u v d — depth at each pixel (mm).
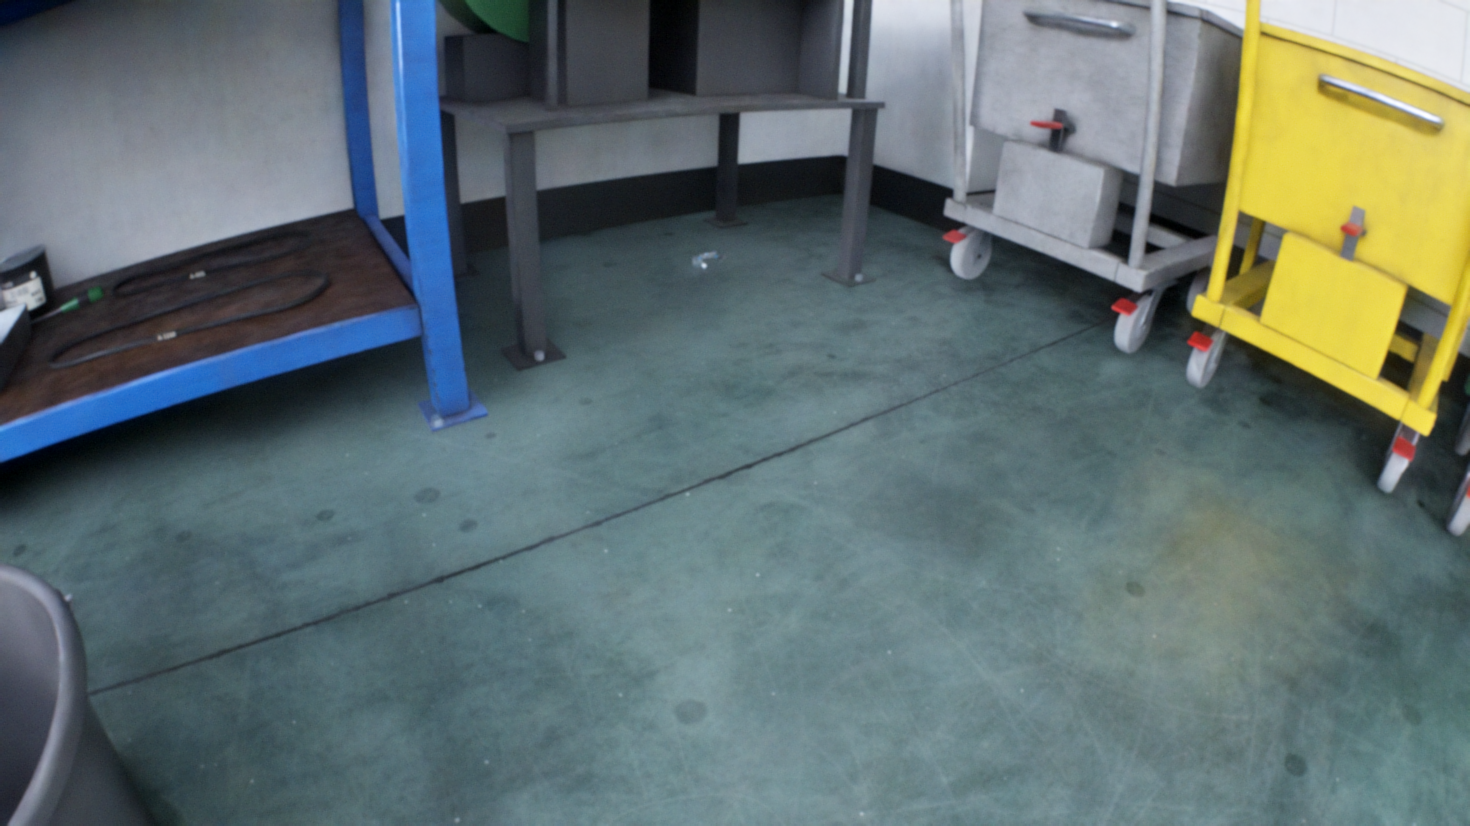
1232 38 1114
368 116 1327
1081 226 1299
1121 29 1098
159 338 841
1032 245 1406
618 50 1174
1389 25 1164
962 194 1522
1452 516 815
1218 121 1196
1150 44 993
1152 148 1089
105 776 323
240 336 864
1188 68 1056
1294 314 983
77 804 271
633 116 1123
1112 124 1222
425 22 778
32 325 891
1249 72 868
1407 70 711
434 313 960
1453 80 1059
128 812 341
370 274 1068
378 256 1143
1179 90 1086
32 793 221
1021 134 1400
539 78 1233
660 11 1336
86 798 285
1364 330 879
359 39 1240
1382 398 871
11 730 369
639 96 1238
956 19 1296
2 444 620
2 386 694
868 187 1517
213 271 1075
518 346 1229
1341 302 904
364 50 1258
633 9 1153
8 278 848
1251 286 1222
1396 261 834
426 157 860
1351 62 799
